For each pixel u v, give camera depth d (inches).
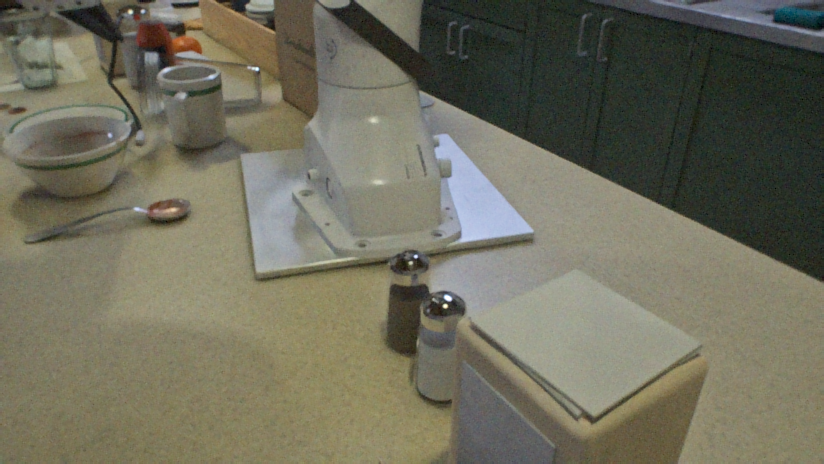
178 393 19.02
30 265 24.89
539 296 14.12
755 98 69.74
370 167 24.99
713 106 74.15
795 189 68.78
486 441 13.80
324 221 26.59
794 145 67.60
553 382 11.79
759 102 69.49
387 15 24.19
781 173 69.59
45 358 20.29
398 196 24.91
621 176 88.57
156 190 30.60
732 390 19.35
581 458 11.39
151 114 39.65
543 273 24.75
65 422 18.00
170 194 30.25
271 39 44.95
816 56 63.16
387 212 24.99
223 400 18.79
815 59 63.31
